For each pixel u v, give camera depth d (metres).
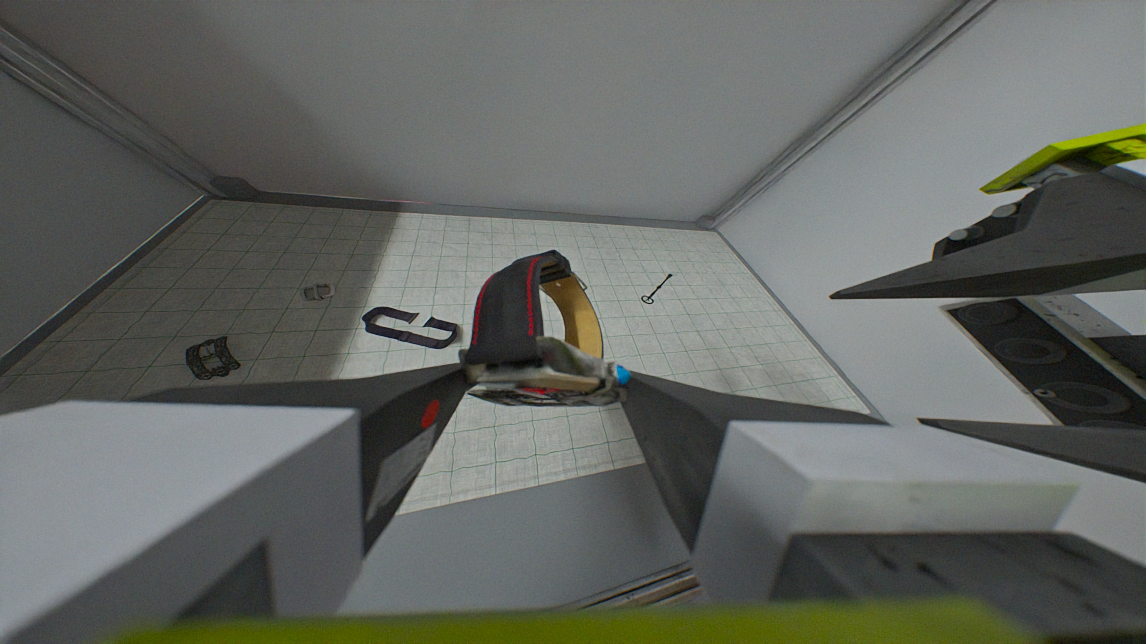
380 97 0.361
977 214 0.339
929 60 0.368
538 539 0.257
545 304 0.448
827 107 0.450
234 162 0.428
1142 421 0.077
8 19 0.259
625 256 0.581
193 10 0.267
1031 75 0.300
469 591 0.227
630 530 0.276
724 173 0.576
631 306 0.486
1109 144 0.072
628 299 0.496
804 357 0.490
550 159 0.490
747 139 0.495
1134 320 0.258
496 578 0.235
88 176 0.328
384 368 0.330
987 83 0.327
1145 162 0.059
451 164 0.477
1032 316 0.097
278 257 0.403
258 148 0.410
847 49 0.367
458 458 0.286
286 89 0.340
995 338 0.104
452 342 0.370
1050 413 0.092
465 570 0.235
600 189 0.582
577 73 0.359
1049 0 0.288
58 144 0.307
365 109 0.373
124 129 0.341
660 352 0.431
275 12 0.274
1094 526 0.281
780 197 0.578
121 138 0.351
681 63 0.361
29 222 0.285
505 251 0.513
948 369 0.369
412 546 0.238
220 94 0.337
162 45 0.289
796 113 0.454
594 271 0.528
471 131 0.421
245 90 0.336
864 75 0.404
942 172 0.364
